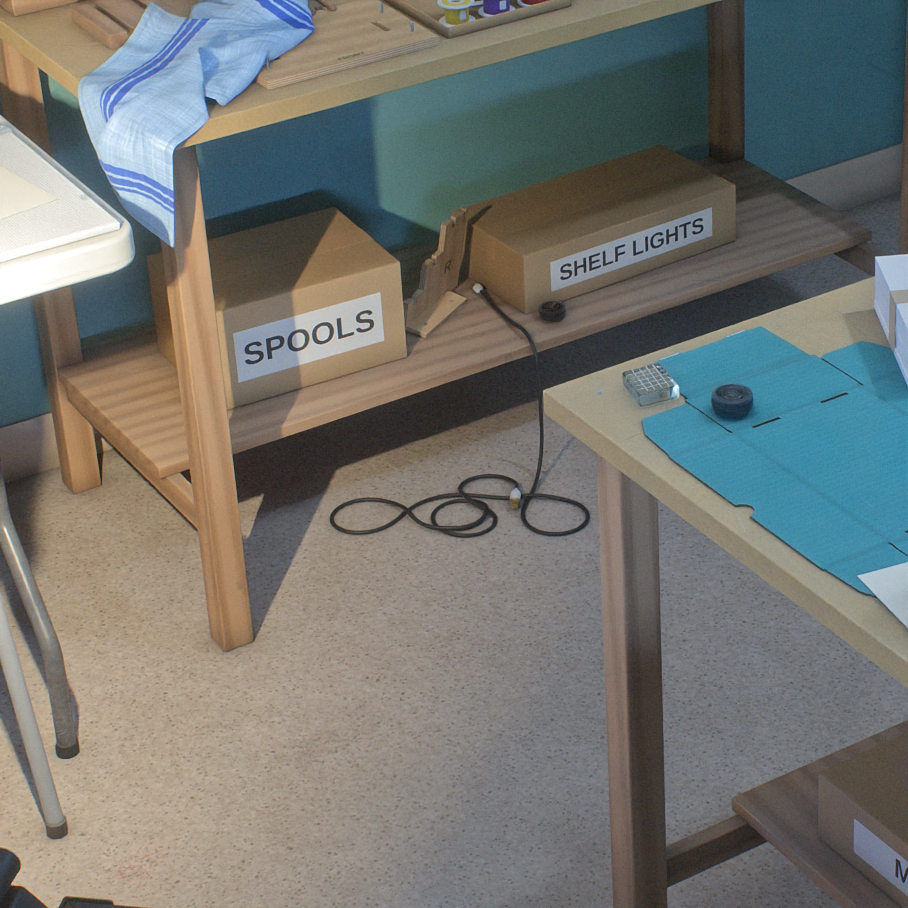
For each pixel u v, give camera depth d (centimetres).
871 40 463.7
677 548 380.2
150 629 367.0
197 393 341.3
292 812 331.0
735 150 442.7
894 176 478.7
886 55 467.1
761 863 319.4
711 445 249.6
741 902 313.5
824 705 346.4
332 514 390.2
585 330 394.5
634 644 271.6
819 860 286.3
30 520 392.9
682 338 435.2
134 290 402.1
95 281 397.8
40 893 319.7
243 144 402.0
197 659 360.3
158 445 367.9
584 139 437.6
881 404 255.2
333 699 351.2
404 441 409.1
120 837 328.1
